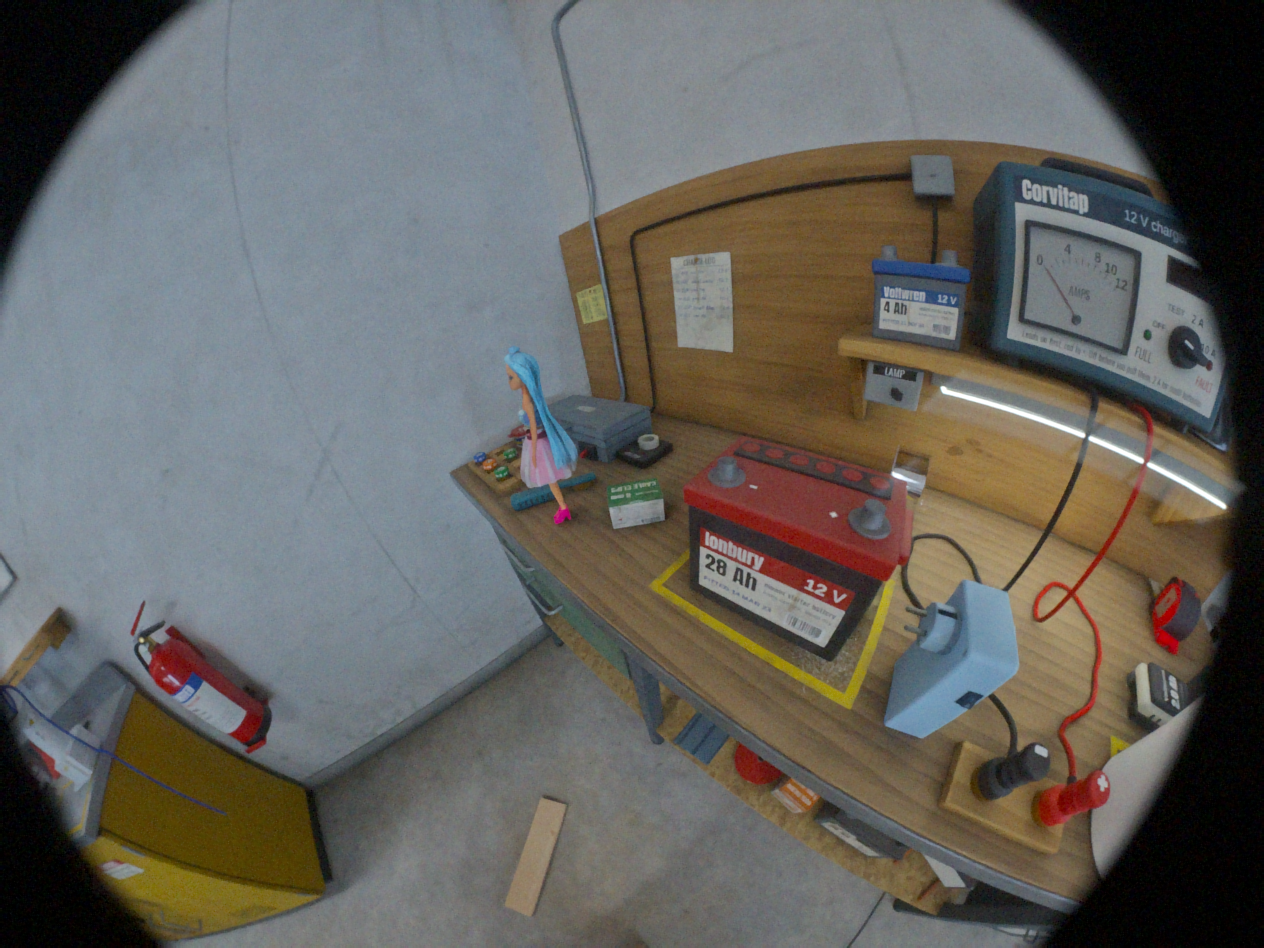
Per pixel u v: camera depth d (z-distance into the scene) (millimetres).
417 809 701
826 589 222
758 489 267
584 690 1092
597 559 455
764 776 553
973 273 203
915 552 318
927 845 80
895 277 220
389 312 613
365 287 553
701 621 336
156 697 286
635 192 570
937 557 297
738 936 299
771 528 239
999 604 117
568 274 854
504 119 549
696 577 354
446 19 269
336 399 597
